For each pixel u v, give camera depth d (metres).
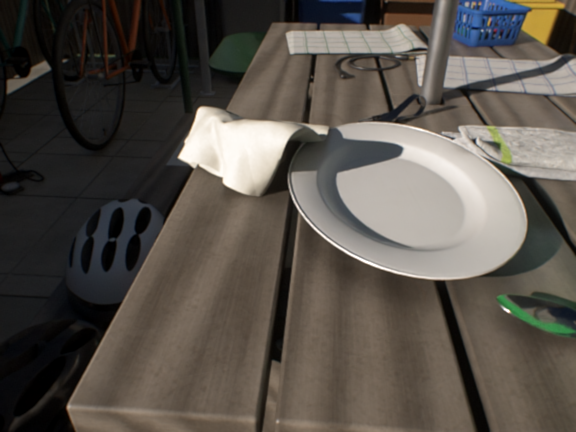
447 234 0.488
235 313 0.403
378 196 0.552
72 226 1.822
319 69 1.017
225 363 0.359
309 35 1.255
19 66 2.683
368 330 0.387
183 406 0.328
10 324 1.394
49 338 0.625
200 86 3.258
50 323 0.631
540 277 0.444
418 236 0.485
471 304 0.413
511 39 1.182
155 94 3.117
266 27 3.071
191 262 0.461
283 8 3.009
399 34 1.234
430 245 0.472
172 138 1.429
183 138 1.428
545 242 0.490
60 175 2.168
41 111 2.843
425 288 0.430
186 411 0.325
